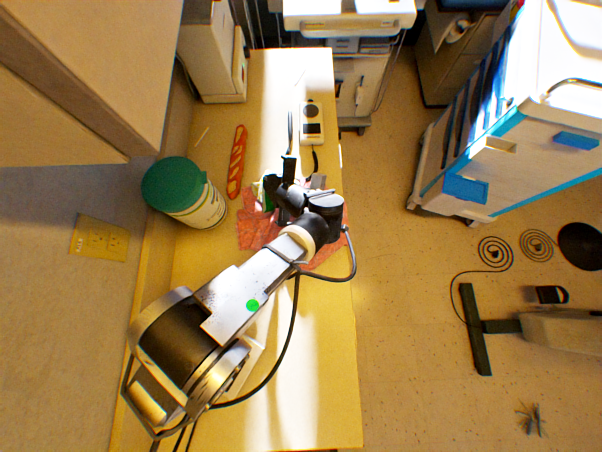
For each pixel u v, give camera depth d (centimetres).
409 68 197.0
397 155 173.8
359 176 168.9
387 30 93.4
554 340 110.2
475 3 110.6
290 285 60.2
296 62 80.9
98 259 41.8
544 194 106.1
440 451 124.3
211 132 72.9
